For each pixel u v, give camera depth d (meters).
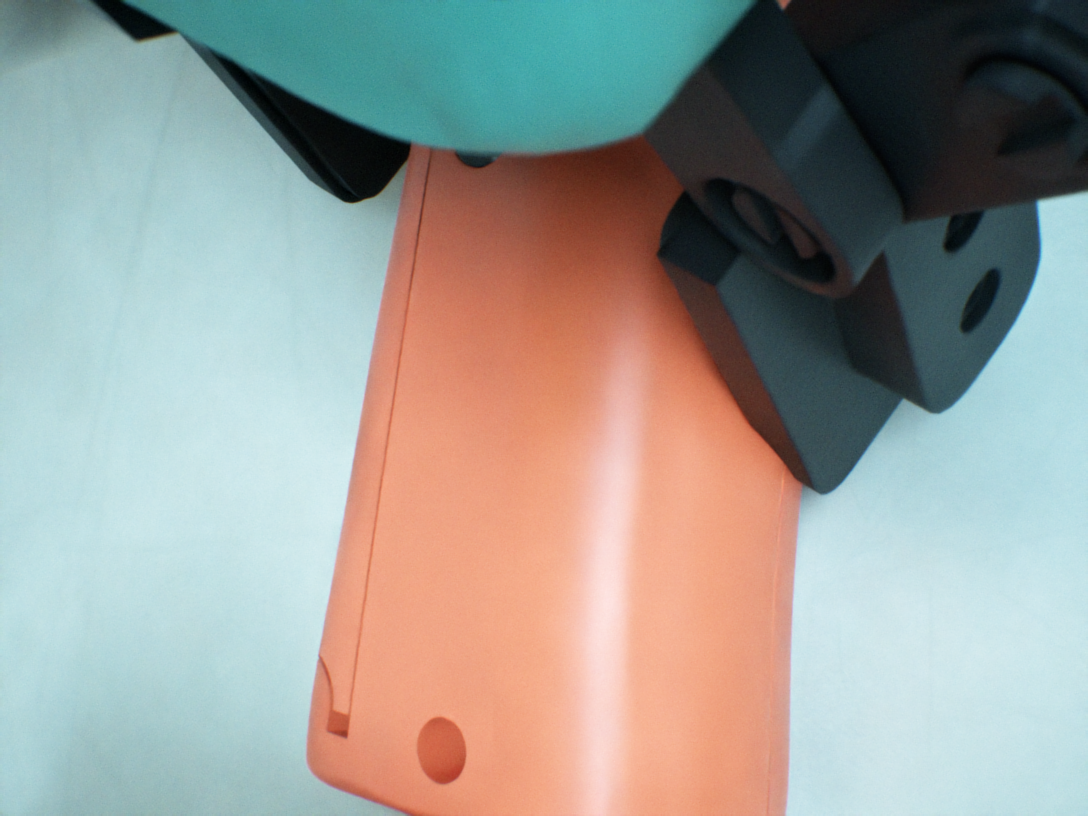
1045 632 0.122
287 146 0.146
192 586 0.183
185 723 0.180
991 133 0.066
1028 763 0.121
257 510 0.179
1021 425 0.126
